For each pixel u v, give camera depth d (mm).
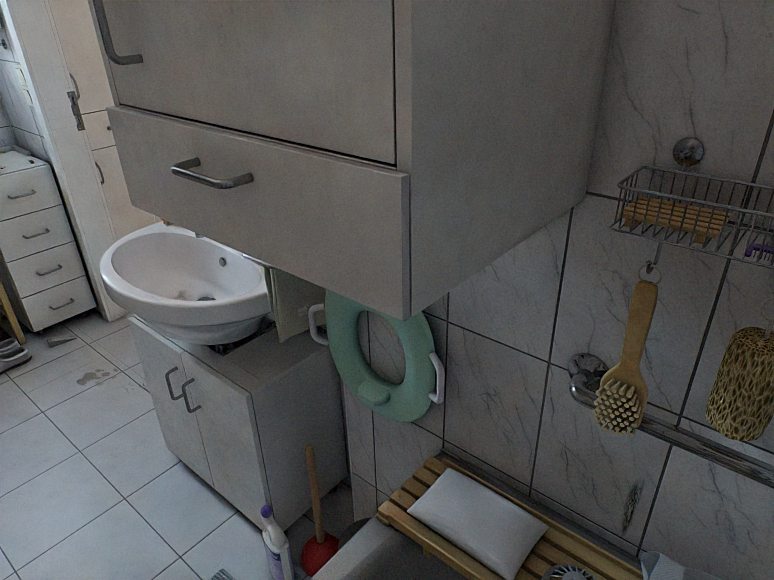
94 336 2679
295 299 1299
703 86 631
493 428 1079
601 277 806
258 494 1543
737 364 591
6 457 2005
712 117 637
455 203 515
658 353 794
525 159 597
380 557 995
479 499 1006
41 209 2465
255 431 1411
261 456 1458
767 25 574
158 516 1765
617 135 713
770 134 609
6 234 2389
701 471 824
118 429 2117
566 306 863
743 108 615
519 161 588
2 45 2280
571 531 984
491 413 1067
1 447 2049
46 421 2165
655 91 665
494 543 933
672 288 744
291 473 1578
